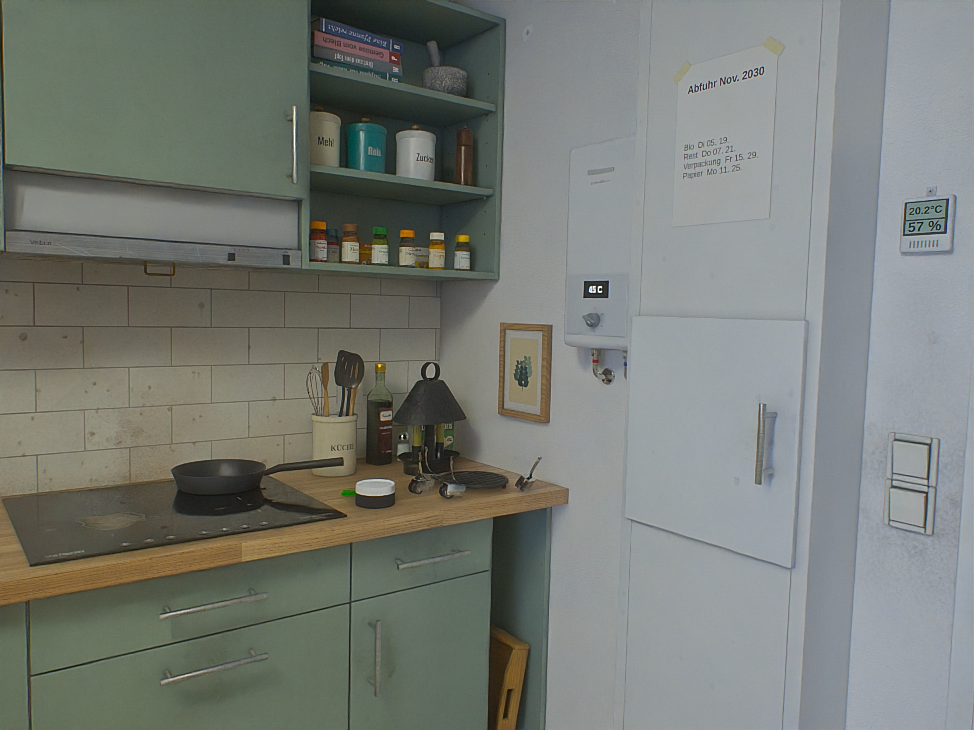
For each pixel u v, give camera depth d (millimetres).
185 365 1959
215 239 1705
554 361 1996
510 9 2105
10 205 1468
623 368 1801
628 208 1642
